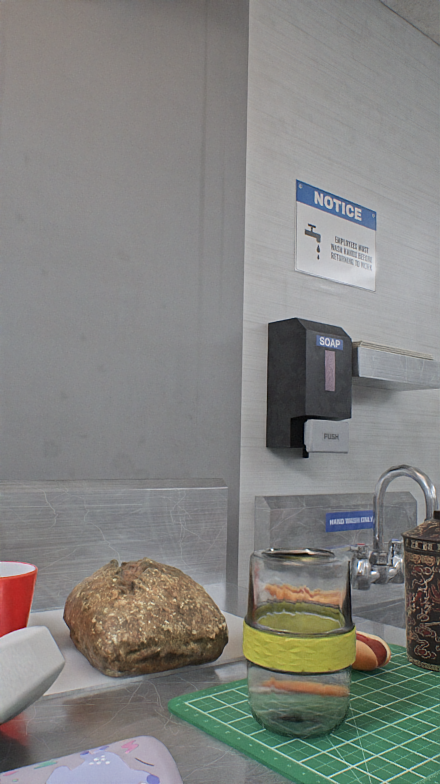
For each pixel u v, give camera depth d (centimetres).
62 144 92.8
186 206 106.6
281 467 117.1
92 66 96.7
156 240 102.3
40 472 87.8
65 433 90.5
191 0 109.8
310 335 110.1
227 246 111.8
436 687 57.5
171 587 62.1
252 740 46.1
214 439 107.5
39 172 90.3
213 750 45.0
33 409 87.7
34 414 87.8
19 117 88.8
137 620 58.3
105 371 95.1
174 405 102.7
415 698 54.8
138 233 100.2
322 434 109.8
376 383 127.0
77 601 63.1
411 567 64.3
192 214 107.3
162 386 101.4
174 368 103.1
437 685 58.1
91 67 96.6
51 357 89.8
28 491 83.7
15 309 86.9
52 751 44.3
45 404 88.9
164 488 97.2
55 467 89.3
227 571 107.7
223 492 104.4
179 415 103.2
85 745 45.4
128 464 96.7
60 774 27.3
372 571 114.7
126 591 61.6
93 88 96.6
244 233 114.5
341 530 120.5
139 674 58.0
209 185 110.0
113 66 99.1
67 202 92.8
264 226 117.8
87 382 93.1
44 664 45.5
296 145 124.6
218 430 108.2
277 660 45.6
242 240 114.1
